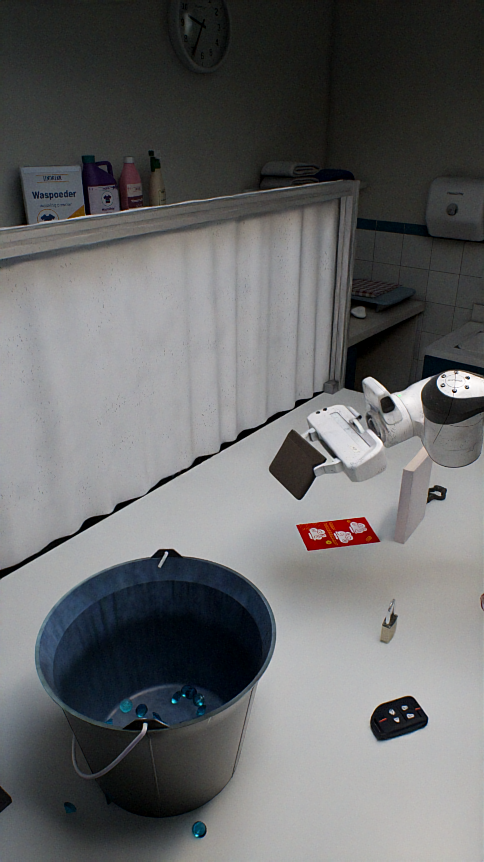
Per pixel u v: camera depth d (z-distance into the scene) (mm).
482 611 1239
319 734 994
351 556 1393
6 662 1124
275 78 2710
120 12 2057
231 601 982
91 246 1306
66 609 925
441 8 2600
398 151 2915
